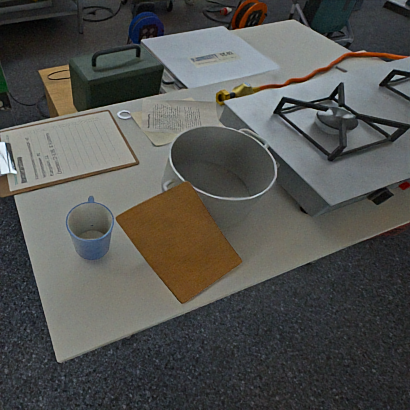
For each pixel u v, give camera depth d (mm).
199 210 498
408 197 640
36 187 646
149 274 530
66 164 686
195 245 538
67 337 466
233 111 688
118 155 704
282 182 619
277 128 650
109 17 2856
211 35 1566
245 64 1388
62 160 693
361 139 630
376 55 991
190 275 525
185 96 859
